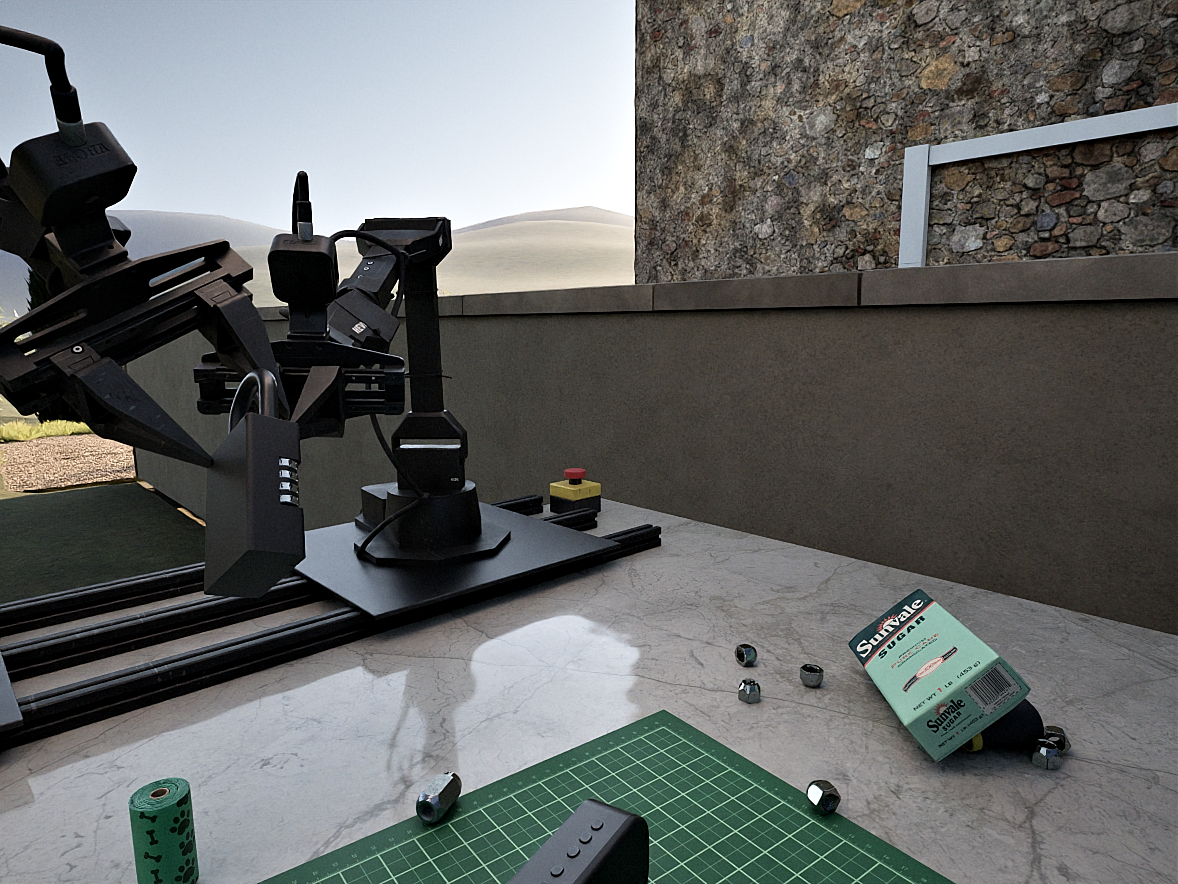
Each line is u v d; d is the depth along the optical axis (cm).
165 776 57.7
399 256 82.5
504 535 106.5
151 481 568.7
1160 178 432.4
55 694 64.8
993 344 116.6
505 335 211.4
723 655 77.8
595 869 38.4
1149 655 77.0
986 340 117.3
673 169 697.9
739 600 93.1
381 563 96.9
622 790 55.0
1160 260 98.4
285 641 76.5
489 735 63.0
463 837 50.1
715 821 51.5
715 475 160.7
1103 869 47.1
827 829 50.6
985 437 119.0
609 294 175.8
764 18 610.0
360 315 72.1
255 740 62.6
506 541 106.6
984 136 499.5
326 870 47.2
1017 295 111.4
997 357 116.4
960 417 121.6
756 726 64.1
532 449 208.0
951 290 118.3
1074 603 112.3
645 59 707.6
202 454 41.3
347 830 51.3
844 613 88.7
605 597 94.5
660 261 721.9
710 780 56.1
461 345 228.8
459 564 96.6
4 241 42.4
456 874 46.8
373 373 57.3
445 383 238.2
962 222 514.9
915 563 129.9
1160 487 102.8
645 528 115.9
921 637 64.7
